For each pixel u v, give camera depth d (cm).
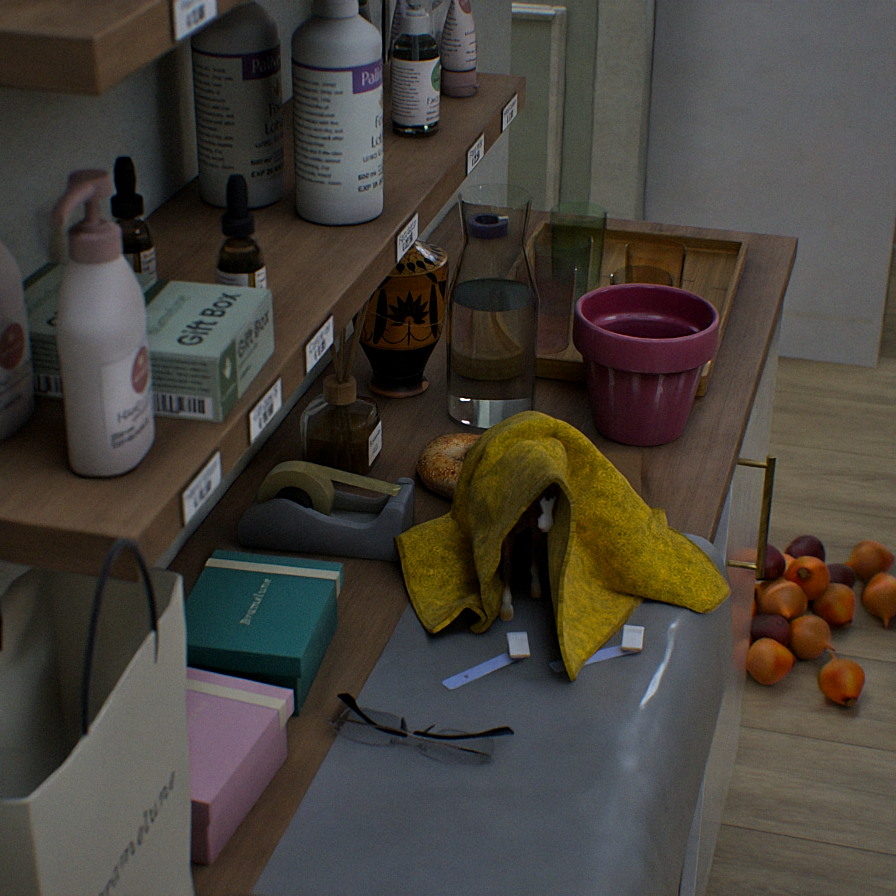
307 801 130.7
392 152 159.7
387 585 156.7
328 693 142.6
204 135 144.6
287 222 144.3
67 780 92.9
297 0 173.1
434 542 157.4
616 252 223.5
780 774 278.5
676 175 401.0
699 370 177.2
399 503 158.2
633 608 152.4
